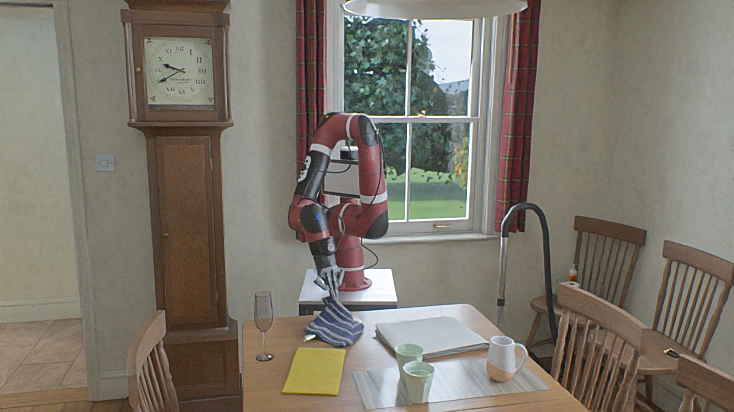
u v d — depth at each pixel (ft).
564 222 11.114
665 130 9.453
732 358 8.292
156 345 5.890
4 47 11.907
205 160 8.651
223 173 9.488
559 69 10.470
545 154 10.740
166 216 8.683
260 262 9.920
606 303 6.341
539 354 11.511
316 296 7.734
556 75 10.480
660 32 9.496
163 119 8.397
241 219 9.703
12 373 10.606
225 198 9.575
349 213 7.516
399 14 4.889
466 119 10.457
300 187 6.982
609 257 10.515
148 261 9.493
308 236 6.536
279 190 9.751
